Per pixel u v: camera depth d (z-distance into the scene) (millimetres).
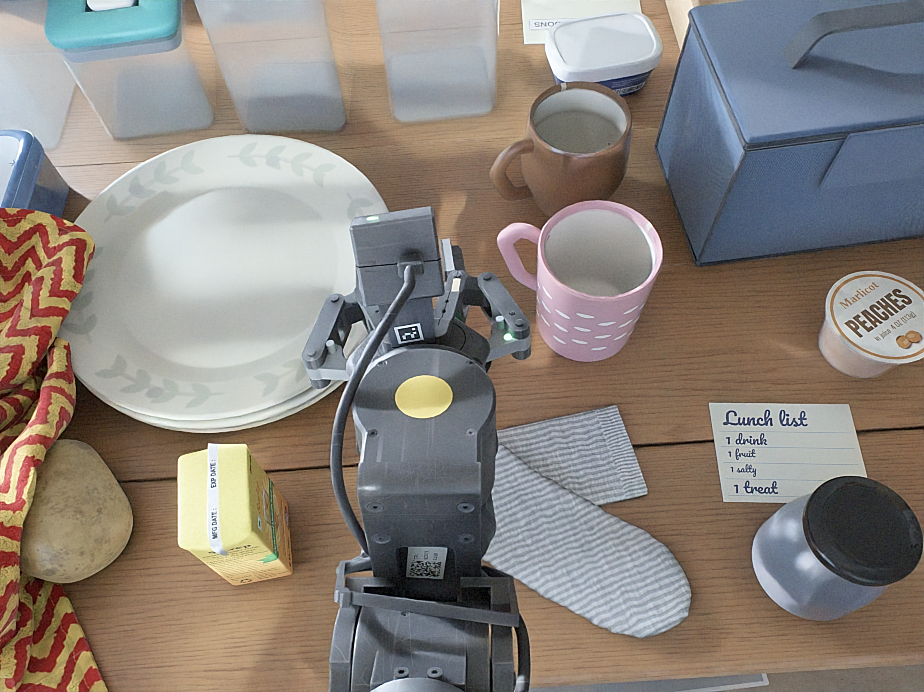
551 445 547
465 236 647
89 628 501
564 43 693
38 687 479
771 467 538
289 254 610
